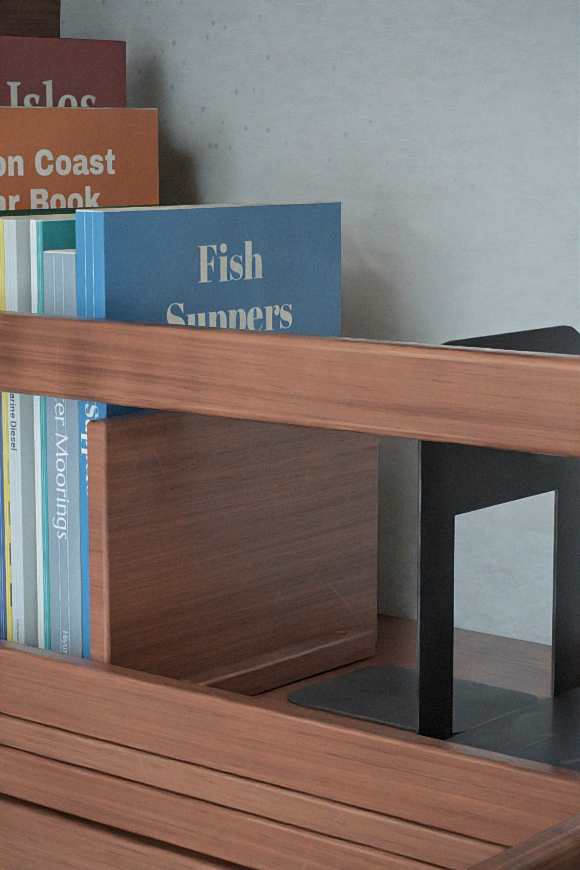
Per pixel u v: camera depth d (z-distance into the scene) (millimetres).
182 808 797
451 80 1027
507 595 1007
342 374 730
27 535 886
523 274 1006
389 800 729
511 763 697
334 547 946
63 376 822
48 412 867
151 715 802
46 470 875
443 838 716
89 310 841
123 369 800
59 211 924
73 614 871
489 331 1020
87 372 813
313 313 943
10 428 880
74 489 862
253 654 906
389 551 1054
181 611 866
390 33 1048
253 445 893
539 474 856
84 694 826
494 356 688
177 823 800
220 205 888
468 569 1023
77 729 831
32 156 996
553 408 674
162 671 860
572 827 579
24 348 835
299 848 760
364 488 960
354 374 726
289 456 913
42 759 848
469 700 877
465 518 1026
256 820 773
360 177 1067
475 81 1018
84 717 827
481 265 1022
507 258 1012
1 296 877
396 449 1054
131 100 1167
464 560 1025
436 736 813
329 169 1080
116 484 827
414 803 722
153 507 846
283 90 1096
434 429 706
